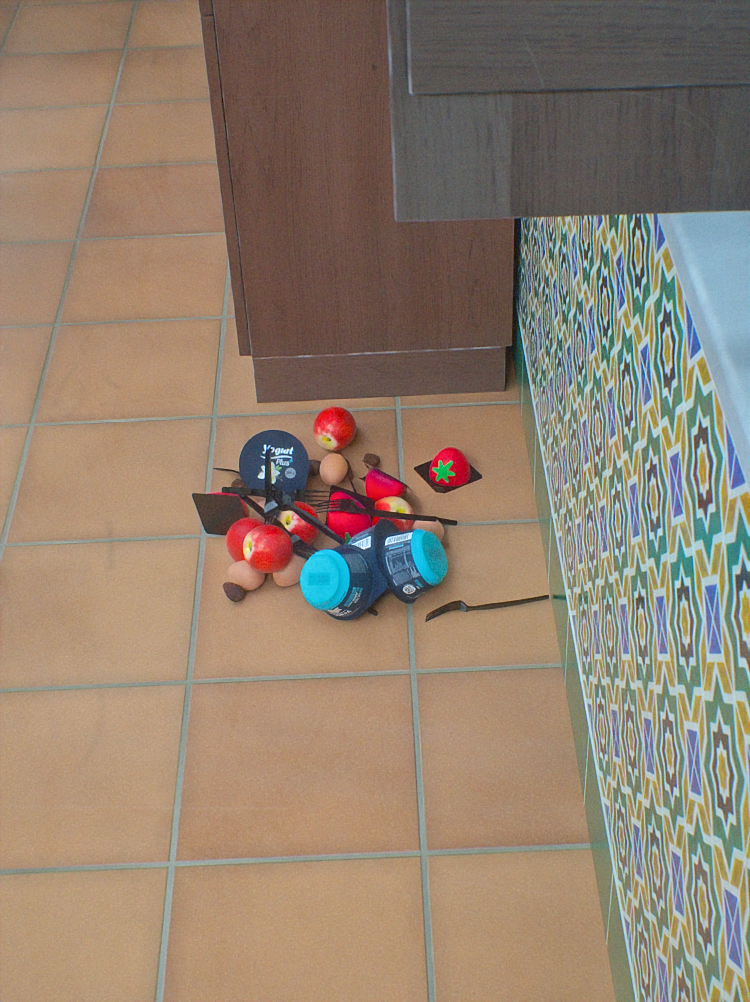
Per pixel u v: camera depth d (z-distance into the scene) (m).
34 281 2.905
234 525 2.235
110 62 3.660
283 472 2.352
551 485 2.122
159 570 2.263
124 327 2.770
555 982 1.709
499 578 2.220
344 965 1.737
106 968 1.747
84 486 2.423
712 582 1.084
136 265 2.935
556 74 0.801
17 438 2.527
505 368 2.543
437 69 0.800
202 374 2.646
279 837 1.879
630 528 1.443
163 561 2.278
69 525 2.351
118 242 3.004
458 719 2.015
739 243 1.007
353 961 1.741
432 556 2.142
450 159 0.844
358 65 2.205
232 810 1.915
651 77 0.802
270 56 2.194
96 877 1.845
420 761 1.963
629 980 1.571
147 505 2.380
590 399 1.681
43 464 2.471
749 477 0.851
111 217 3.082
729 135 0.832
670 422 1.216
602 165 0.845
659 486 1.278
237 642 2.142
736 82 0.803
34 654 2.140
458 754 1.969
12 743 2.015
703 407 1.087
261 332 2.485
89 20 3.863
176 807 1.922
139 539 2.319
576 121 0.828
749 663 0.982
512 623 2.148
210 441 2.499
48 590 2.240
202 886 1.828
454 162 0.845
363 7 2.152
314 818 1.900
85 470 2.454
